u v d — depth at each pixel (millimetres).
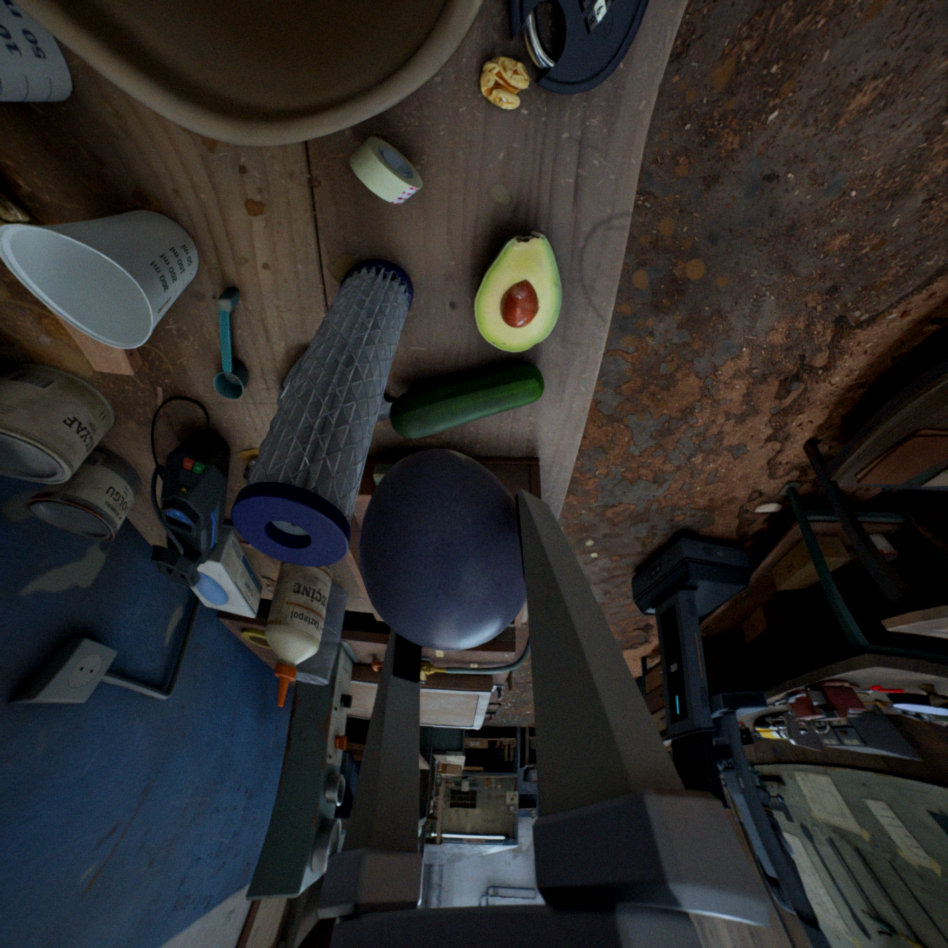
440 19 150
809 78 821
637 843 52
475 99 259
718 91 824
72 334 384
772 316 1231
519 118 268
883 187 953
